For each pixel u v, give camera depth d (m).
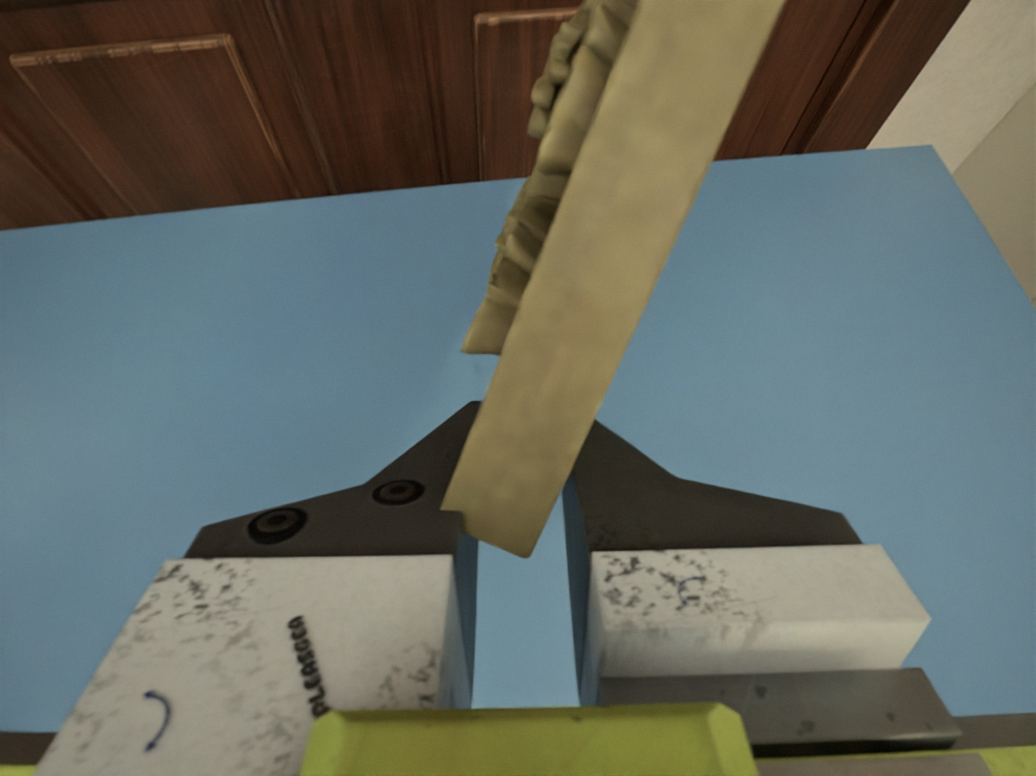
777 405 0.371
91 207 0.579
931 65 0.558
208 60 0.458
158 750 0.052
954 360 0.389
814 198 0.451
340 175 0.582
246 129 0.522
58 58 0.438
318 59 0.467
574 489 0.091
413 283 0.407
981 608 0.319
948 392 0.378
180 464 0.346
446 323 0.393
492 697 0.295
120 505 0.334
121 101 0.478
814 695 0.065
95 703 0.056
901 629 0.063
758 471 0.352
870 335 0.396
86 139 0.505
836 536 0.075
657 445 0.358
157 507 0.334
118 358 0.376
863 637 0.063
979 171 0.675
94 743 0.052
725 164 0.464
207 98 0.488
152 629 0.063
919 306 0.408
